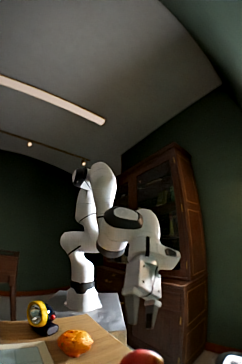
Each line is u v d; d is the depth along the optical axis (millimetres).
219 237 1108
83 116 1834
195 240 1091
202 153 1440
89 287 570
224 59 571
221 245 1072
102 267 1697
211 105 1422
